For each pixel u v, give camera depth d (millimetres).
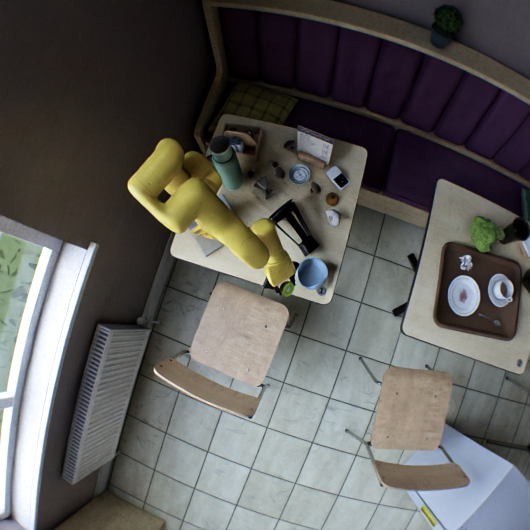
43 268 1219
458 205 1290
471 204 1284
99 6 795
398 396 1467
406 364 1902
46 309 1247
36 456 1151
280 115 1653
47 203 963
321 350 1976
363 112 1701
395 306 1966
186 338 2074
